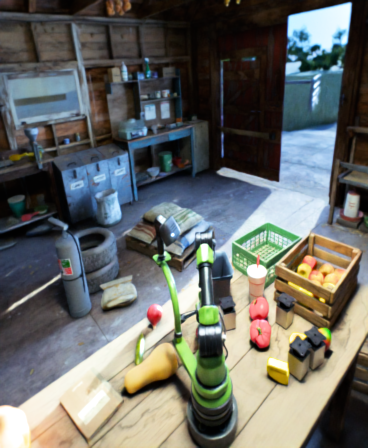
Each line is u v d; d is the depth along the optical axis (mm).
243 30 4894
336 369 1072
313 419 929
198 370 849
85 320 2626
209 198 4861
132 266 3308
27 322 2656
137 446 899
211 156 6135
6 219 4036
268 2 4294
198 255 925
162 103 5589
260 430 913
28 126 4132
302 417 937
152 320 1292
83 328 2544
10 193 4250
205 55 5672
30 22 3901
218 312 851
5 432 816
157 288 2941
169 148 6077
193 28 5660
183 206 4654
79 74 4462
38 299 2926
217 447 865
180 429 932
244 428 921
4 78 3832
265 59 4703
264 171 5284
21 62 3992
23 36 3943
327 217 3990
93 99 4775
